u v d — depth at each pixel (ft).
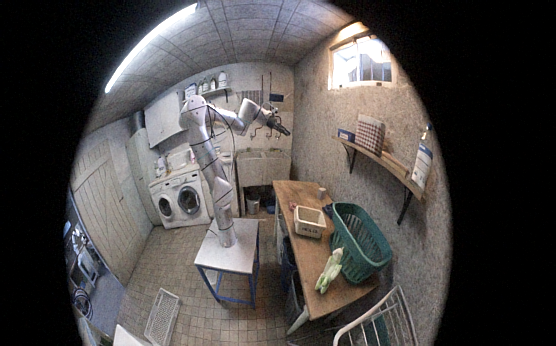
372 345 0.752
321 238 2.244
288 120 5.377
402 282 0.845
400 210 0.928
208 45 1.448
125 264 3.679
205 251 2.776
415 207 0.568
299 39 1.318
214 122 1.545
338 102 1.879
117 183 2.783
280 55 2.571
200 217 6.416
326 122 2.725
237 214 6.898
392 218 1.144
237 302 3.617
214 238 3.053
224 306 3.874
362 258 1.120
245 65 3.337
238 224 3.382
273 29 1.076
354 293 1.434
